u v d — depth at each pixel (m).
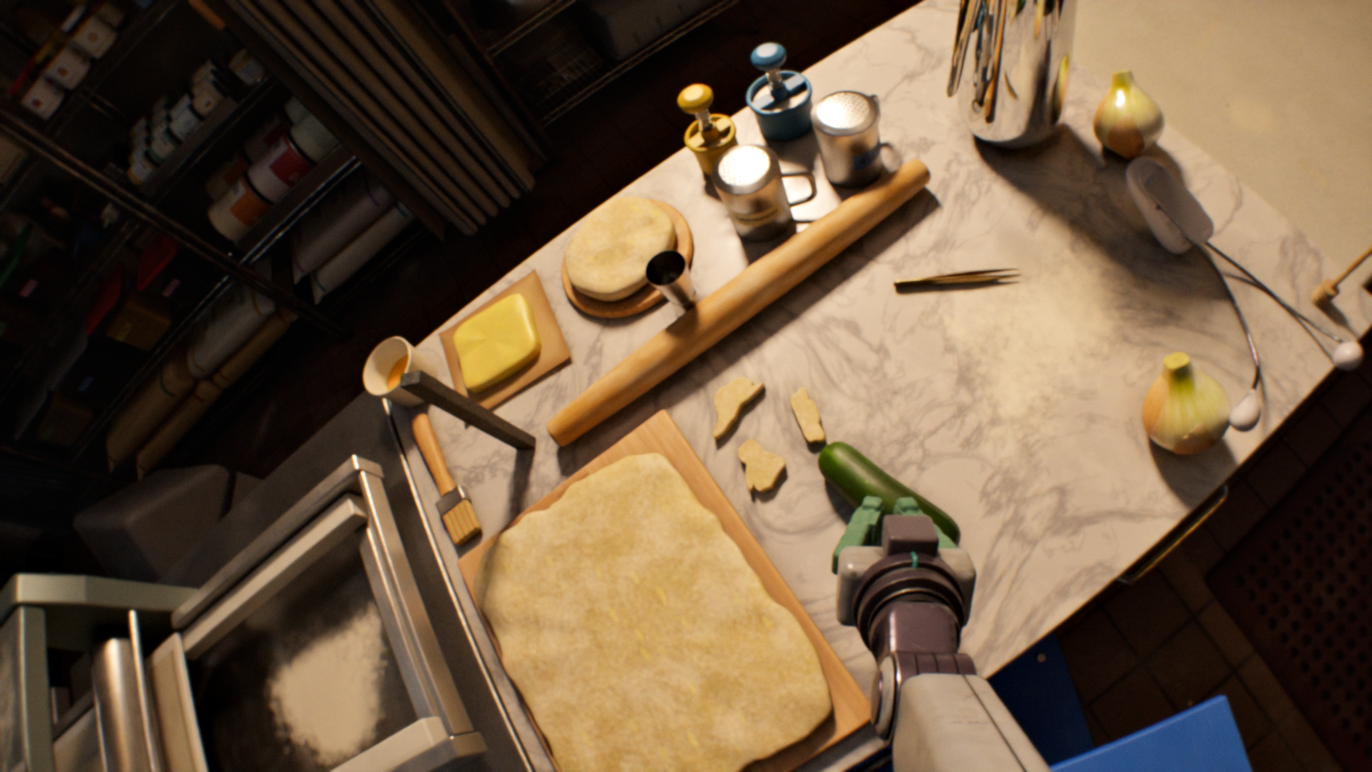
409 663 0.586
